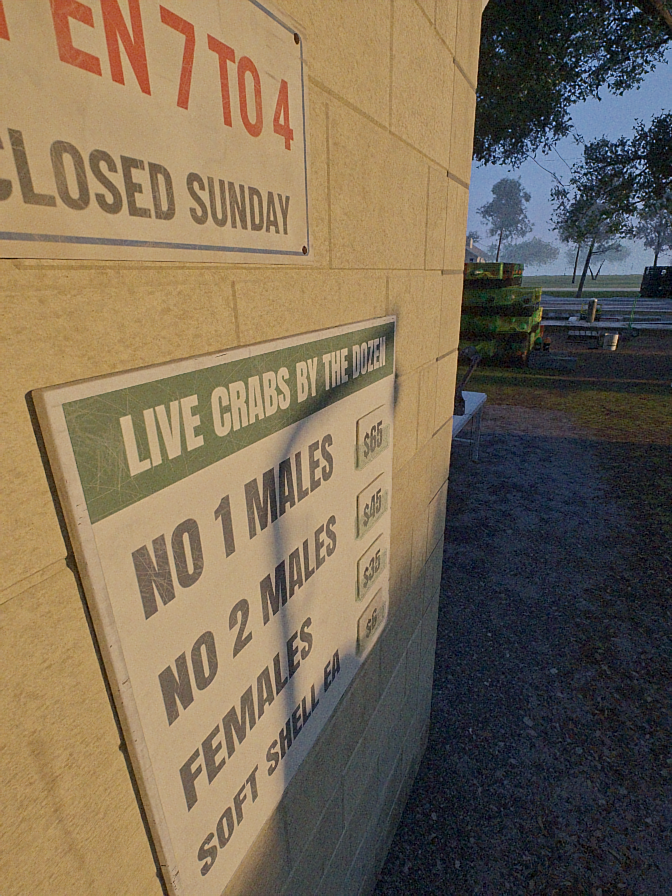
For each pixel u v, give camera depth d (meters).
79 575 0.353
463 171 1.080
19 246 0.277
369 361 0.724
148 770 0.425
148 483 0.374
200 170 0.390
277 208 0.490
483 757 1.815
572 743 1.860
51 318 0.303
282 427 0.535
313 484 0.623
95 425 0.324
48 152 0.283
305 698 0.707
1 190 0.264
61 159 0.290
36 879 0.357
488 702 2.050
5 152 0.263
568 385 7.749
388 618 1.102
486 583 2.842
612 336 11.013
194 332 0.416
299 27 0.475
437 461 1.283
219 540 0.465
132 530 0.367
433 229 0.954
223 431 0.445
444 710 2.017
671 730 1.900
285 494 0.564
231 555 0.486
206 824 0.521
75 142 0.296
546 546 3.212
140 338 0.367
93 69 0.299
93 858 0.405
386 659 1.139
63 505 0.323
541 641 2.384
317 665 0.728
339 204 0.607
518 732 1.911
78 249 0.309
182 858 0.491
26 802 0.338
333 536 0.706
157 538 0.391
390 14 0.656
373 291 0.742
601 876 1.440
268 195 0.473
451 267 1.112
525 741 1.873
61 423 0.302
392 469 0.958
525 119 8.338
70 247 0.304
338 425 0.663
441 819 1.608
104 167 0.316
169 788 0.454
